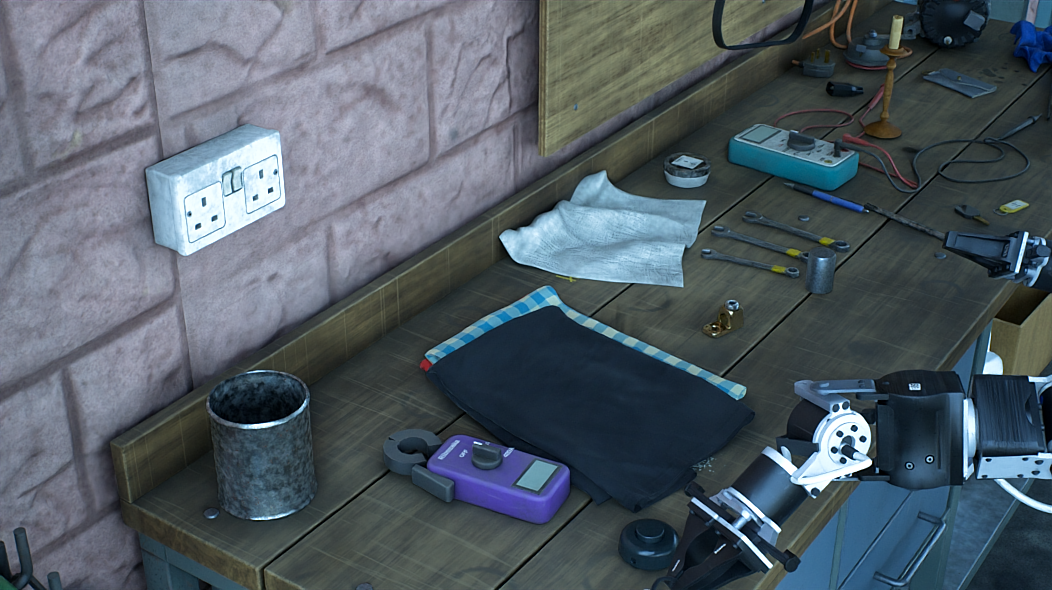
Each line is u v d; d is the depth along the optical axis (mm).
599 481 1453
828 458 1249
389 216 1733
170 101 1393
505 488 1421
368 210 1702
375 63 1629
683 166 2114
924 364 1689
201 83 1417
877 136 2278
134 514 1454
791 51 2538
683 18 2131
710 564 1238
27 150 1272
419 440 1512
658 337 1741
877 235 1983
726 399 1568
